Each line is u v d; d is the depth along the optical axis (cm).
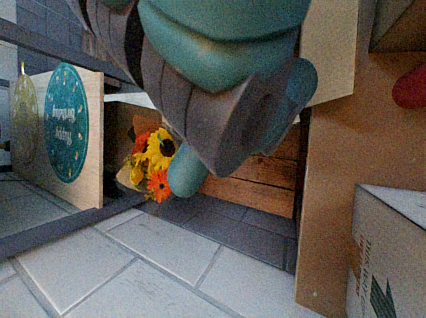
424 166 29.1
